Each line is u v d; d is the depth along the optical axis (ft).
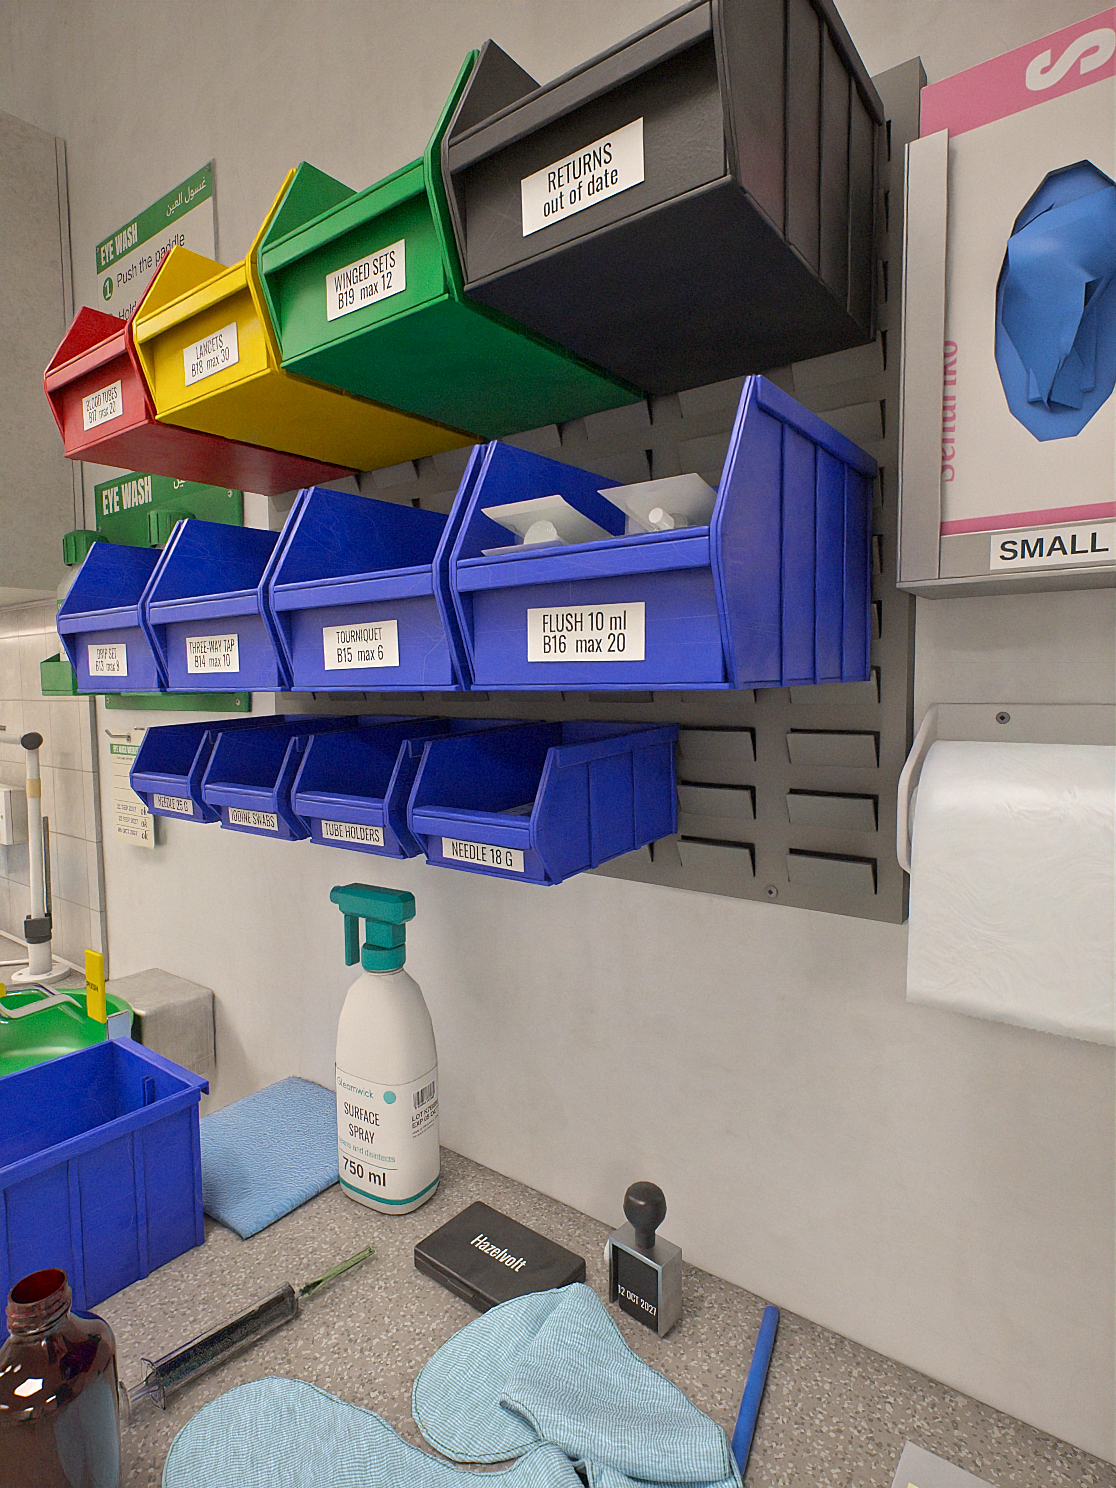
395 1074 2.082
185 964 3.332
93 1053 2.218
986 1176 1.535
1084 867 1.111
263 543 2.050
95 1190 1.811
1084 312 1.151
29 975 3.739
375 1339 1.719
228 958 3.127
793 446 1.171
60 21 3.469
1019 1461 1.436
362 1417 1.506
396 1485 1.394
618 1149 2.055
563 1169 2.170
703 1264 1.925
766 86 1.051
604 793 1.550
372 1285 1.874
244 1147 2.381
